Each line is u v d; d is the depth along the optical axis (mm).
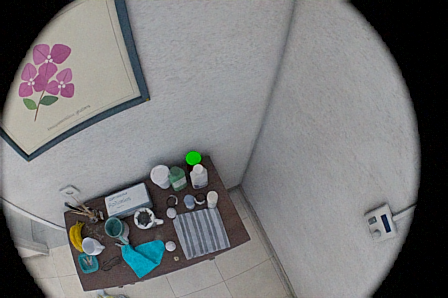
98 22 291
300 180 849
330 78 467
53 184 661
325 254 770
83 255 738
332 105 509
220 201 913
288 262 1270
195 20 405
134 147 746
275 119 876
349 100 431
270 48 580
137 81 490
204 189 941
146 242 816
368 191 451
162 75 525
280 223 1222
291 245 1146
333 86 470
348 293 577
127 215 855
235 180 1648
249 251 1566
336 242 669
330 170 625
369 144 409
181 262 778
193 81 597
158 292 1378
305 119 671
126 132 656
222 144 1032
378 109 336
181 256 791
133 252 762
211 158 1115
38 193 643
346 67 385
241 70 633
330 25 351
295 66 593
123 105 537
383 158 365
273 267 1483
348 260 590
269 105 876
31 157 465
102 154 687
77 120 495
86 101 461
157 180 825
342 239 625
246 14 430
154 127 704
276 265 1490
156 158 881
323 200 714
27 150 441
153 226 792
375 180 413
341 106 472
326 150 615
